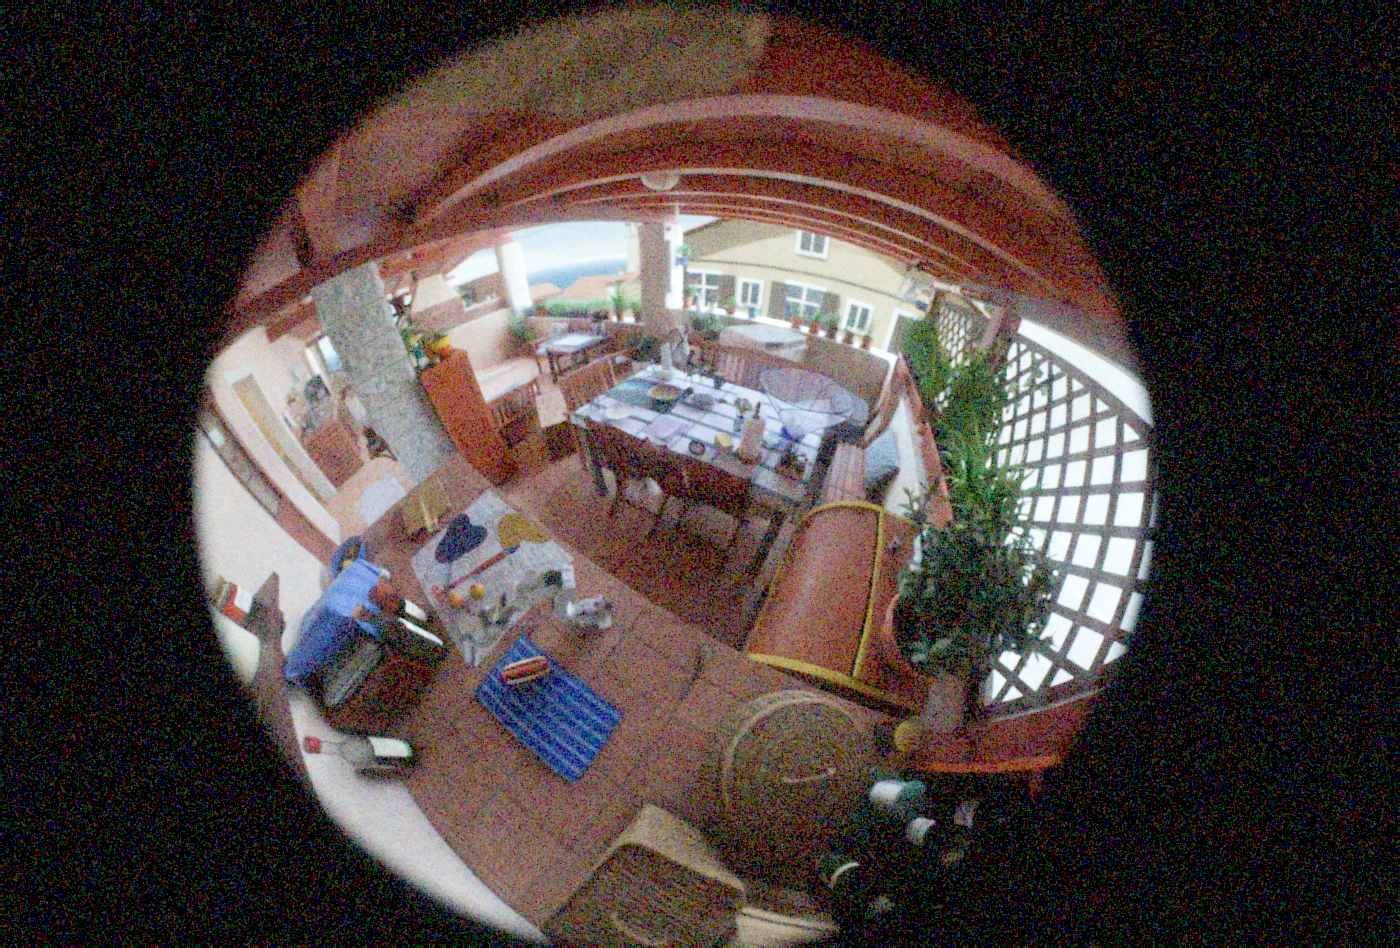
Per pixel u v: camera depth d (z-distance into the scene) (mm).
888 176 430
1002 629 263
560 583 471
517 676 504
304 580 445
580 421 1749
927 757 317
